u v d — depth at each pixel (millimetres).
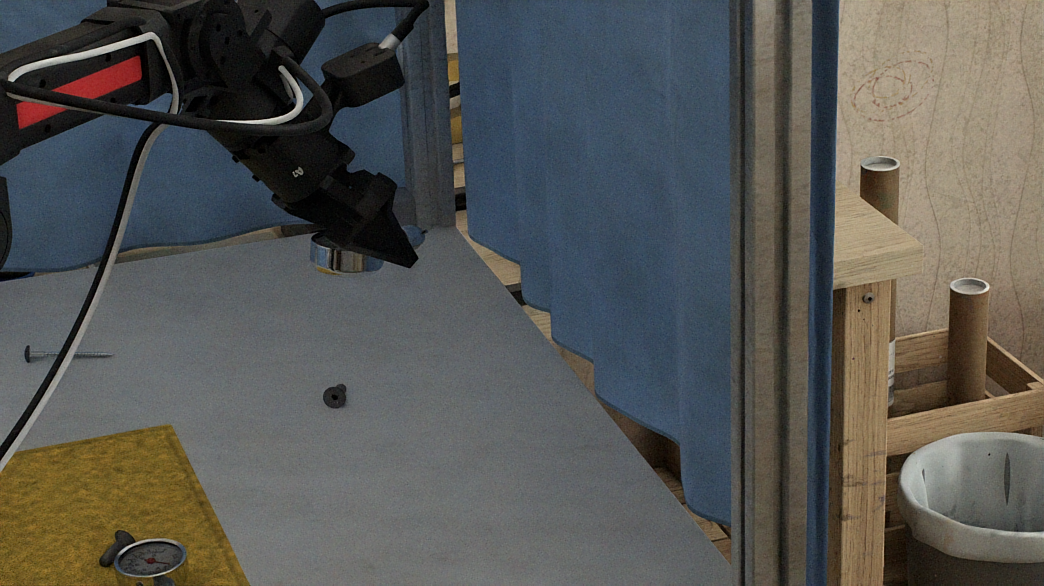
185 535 1905
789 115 1552
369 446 2038
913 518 3103
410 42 2372
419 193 2437
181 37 1639
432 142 2430
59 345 2241
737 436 1666
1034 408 3348
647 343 2015
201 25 1643
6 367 2203
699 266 1826
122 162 2397
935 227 3509
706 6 1739
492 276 2346
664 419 2028
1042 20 3433
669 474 3453
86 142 2361
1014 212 3544
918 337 3514
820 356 1648
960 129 3458
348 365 2180
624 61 1938
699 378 1863
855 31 3341
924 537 3088
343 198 1725
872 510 2928
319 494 1966
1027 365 3659
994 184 3513
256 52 1686
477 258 2387
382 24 2417
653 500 1936
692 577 1827
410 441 2043
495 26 2288
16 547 1898
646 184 1956
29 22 2297
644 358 2025
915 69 3396
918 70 3398
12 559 1881
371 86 1753
